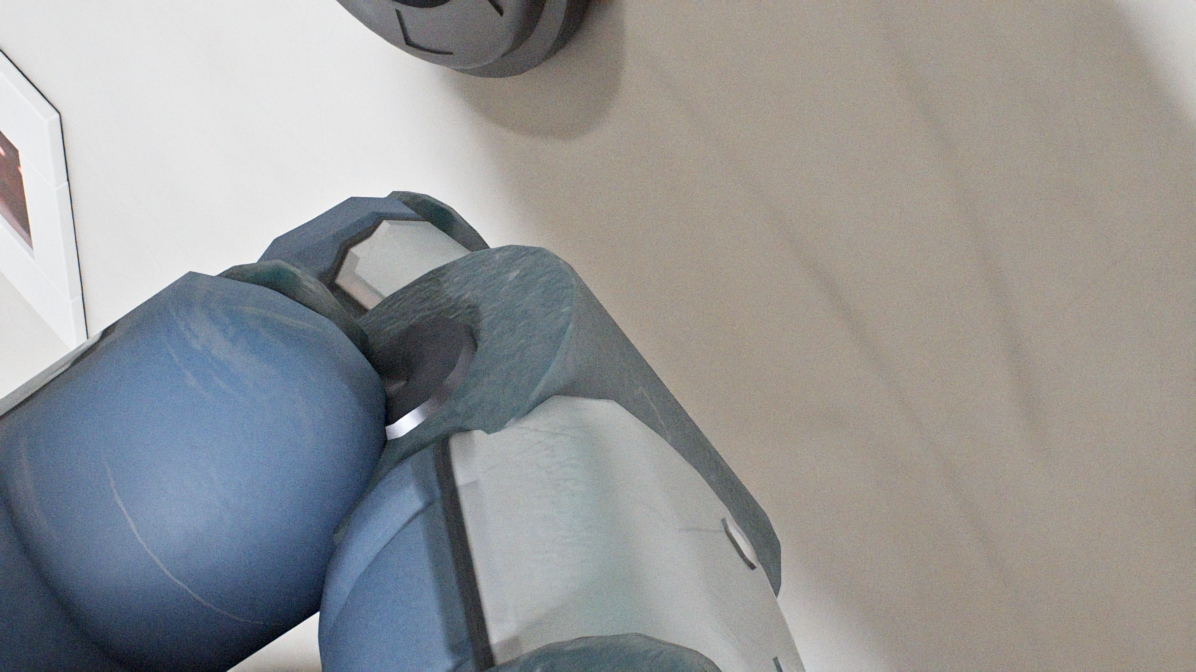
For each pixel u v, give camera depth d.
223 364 0.094
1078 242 0.152
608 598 0.083
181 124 0.255
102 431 0.094
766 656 0.086
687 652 0.076
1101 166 0.146
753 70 0.169
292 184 0.242
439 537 0.089
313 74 0.224
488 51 0.185
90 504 0.093
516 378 0.095
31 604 0.094
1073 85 0.144
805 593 0.206
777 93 0.168
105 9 0.254
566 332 0.096
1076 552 0.171
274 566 0.094
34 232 0.307
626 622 0.081
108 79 0.264
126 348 0.095
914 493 0.183
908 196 0.163
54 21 0.267
